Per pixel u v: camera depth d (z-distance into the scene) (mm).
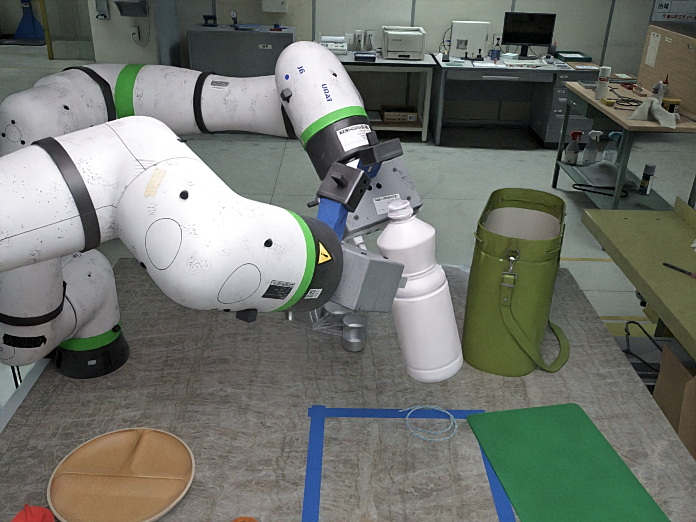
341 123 914
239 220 551
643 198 4263
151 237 547
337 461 1208
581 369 1486
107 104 1107
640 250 2210
